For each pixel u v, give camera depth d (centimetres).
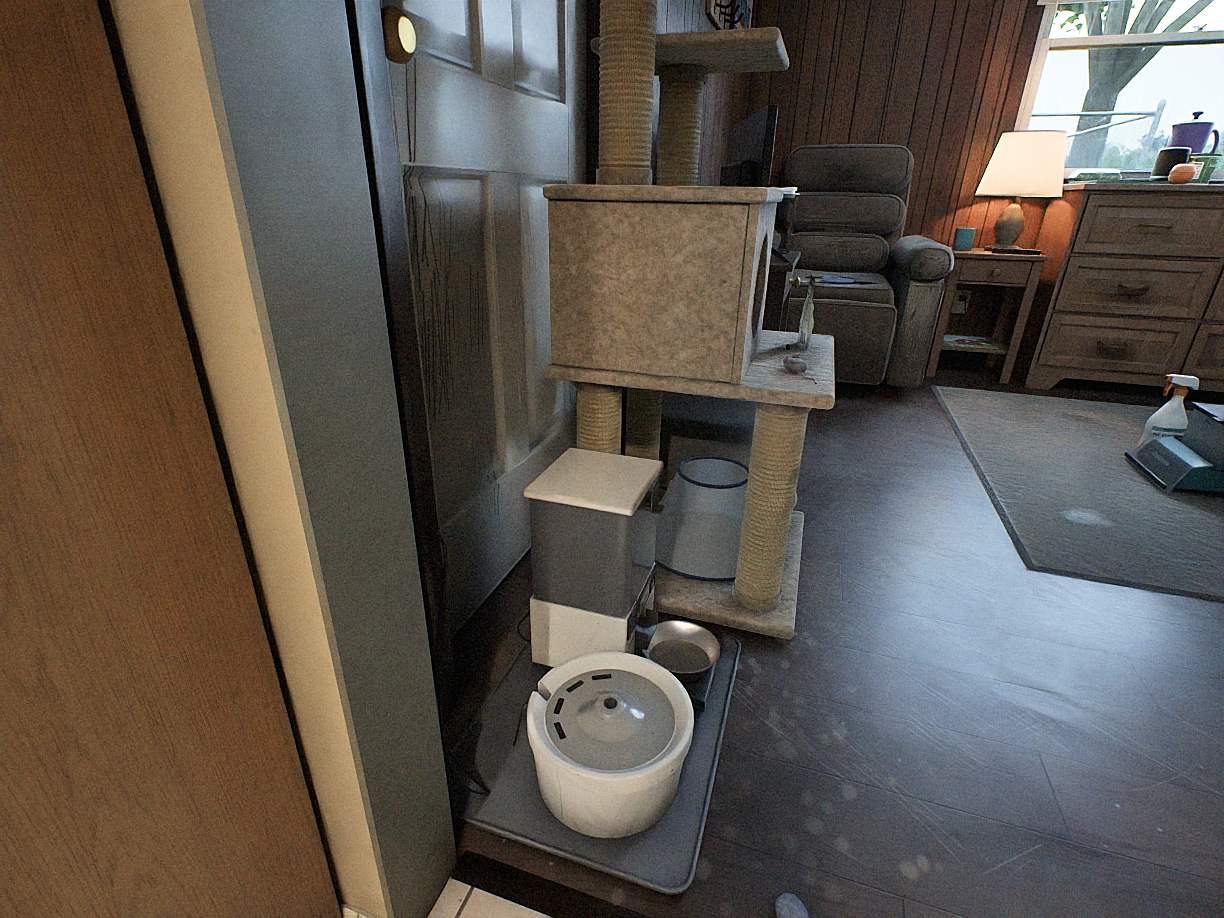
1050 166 252.3
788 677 106.7
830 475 184.8
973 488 178.1
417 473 79.1
